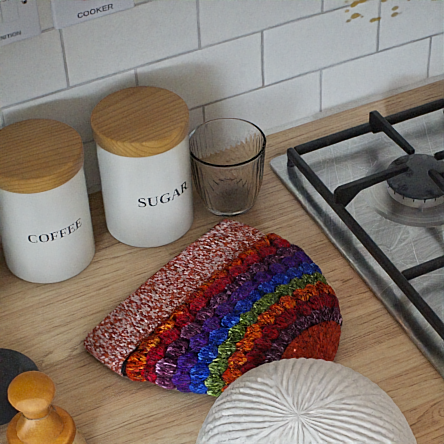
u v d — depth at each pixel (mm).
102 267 1283
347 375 998
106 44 1256
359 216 1324
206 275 1234
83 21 1213
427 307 1195
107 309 1240
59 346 1206
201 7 1281
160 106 1243
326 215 1326
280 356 1151
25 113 1264
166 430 1131
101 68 1272
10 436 1078
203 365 1133
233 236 1280
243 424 966
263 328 1159
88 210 1253
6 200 1194
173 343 1148
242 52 1346
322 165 1386
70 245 1243
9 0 1156
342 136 1389
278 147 1419
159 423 1137
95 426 1135
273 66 1379
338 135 1387
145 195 1250
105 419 1141
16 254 1246
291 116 1442
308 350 1167
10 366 1175
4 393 1151
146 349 1153
